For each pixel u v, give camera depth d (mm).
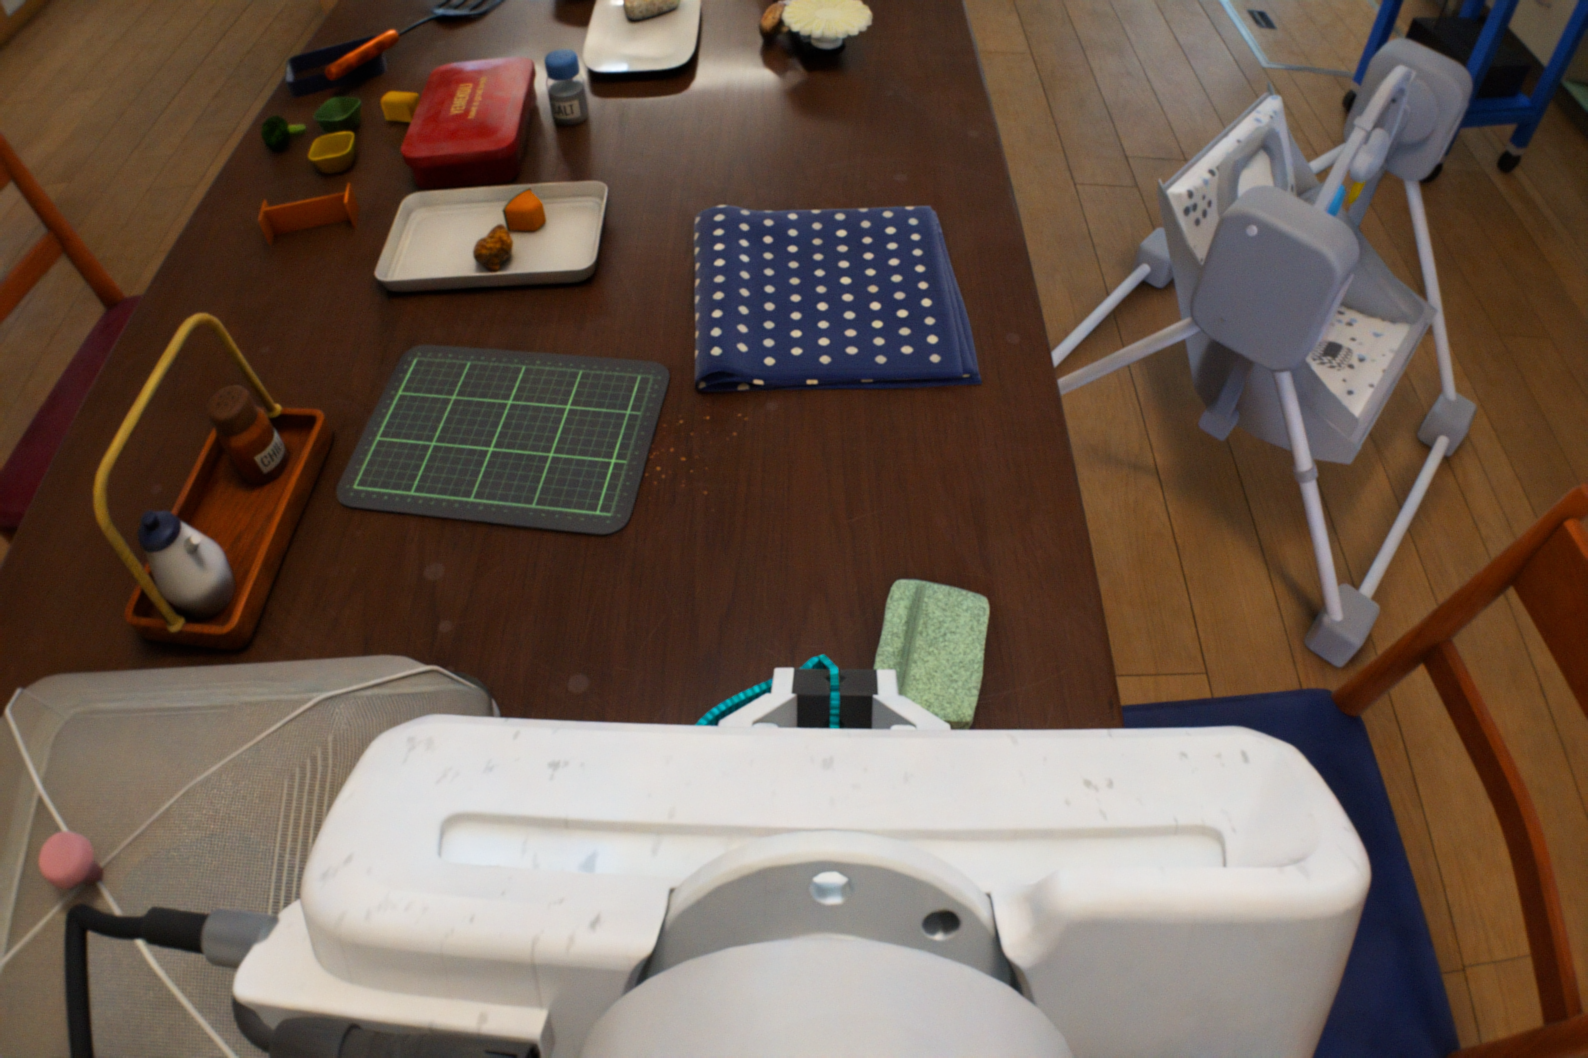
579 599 695
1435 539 1658
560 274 873
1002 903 157
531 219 916
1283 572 1614
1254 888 145
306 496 735
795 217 939
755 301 863
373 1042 140
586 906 155
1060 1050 123
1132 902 143
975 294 888
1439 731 1436
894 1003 113
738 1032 109
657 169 998
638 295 882
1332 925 145
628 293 883
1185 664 1511
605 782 191
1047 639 681
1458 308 2040
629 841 178
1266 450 1773
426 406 797
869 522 738
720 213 923
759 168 999
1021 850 176
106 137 2429
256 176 1007
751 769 197
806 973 117
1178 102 2493
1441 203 2285
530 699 648
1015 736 209
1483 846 1320
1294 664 1513
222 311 874
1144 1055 152
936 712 626
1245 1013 149
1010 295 889
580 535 727
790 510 743
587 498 743
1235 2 2905
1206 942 144
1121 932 144
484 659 665
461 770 193
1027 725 643
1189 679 1495
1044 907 147
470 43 1171
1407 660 868
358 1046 139
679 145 1024
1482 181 2365
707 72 1117
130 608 646
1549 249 2202
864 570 713
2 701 627
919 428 793
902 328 850
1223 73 2607
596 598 696
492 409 796
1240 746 202
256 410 708
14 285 1137
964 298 885
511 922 152
